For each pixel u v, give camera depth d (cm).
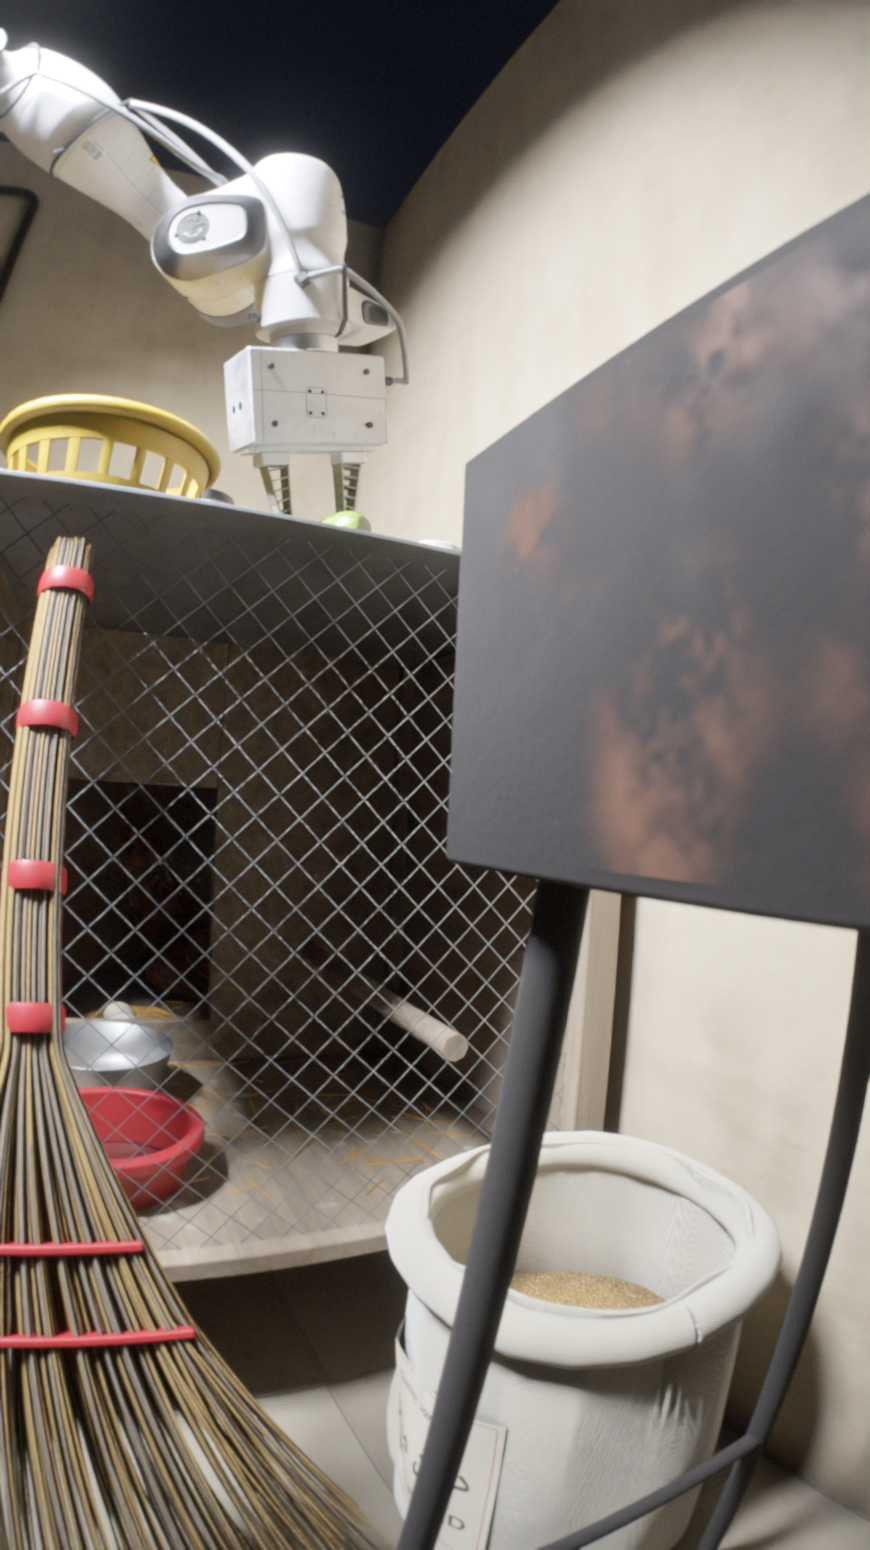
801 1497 34.6
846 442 10.5
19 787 38.1
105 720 87.9
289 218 53.0
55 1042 33.8
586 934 65.0
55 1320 27.5
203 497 70.4
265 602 75.1
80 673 86.6
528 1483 29.5
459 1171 49.2
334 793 102.4
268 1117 75.0
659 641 14.4
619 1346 29.3
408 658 102.8
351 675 104.7
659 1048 63.8
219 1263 46.5
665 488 14.5
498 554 20.5
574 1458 29.3
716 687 12.9
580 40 87.3
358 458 65.0
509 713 19.3
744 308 12.5
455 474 113.6
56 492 45.5
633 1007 67.8
